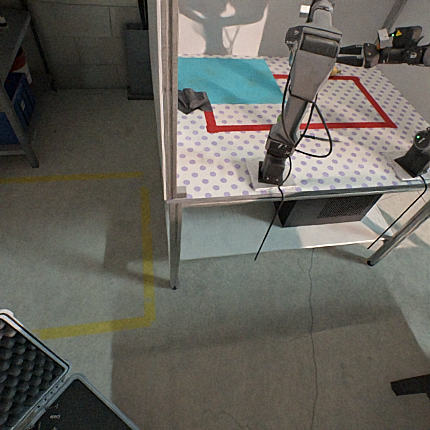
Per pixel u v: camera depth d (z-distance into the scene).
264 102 1.236
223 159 1.015
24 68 1.916
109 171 1.870
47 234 1.565
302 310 1.468
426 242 1.805
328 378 1.295
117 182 1.824
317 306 1.489
